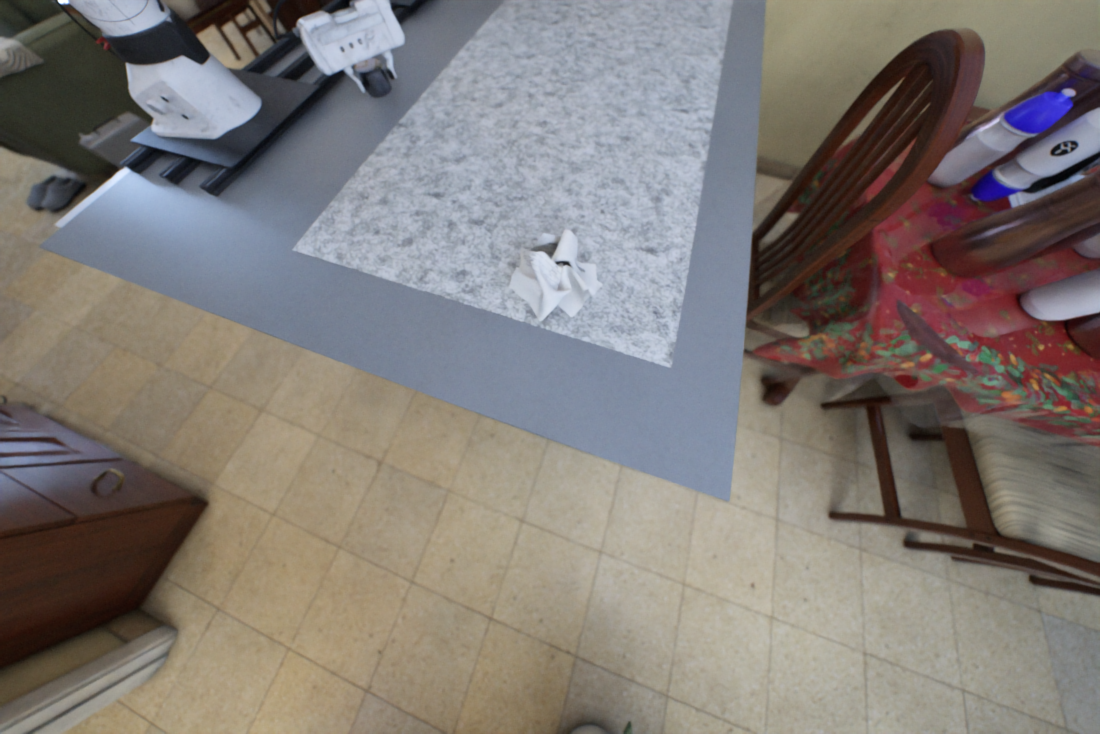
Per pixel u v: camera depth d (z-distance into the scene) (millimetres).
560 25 723
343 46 516
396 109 594
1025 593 927
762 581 949
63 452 944
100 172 1519
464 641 893
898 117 443
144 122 1403
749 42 698
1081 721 807
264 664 868
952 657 867
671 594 938
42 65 1272
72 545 731
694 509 1034
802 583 946
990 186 561
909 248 554
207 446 1115
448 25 732
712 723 818
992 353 464
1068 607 910
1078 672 849
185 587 941
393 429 1143
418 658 877
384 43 549
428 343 393
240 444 1119
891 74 453
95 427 1141
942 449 1104
